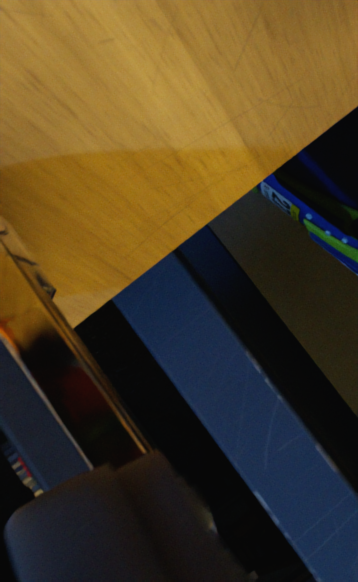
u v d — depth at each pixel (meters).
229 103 0.332
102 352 3.488
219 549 0.066
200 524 0.068
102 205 0.336
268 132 0.369
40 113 0.271
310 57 0.340
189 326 0.444
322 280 2.272
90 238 0.351
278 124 0.368
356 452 0.943
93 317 3.175
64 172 0.304
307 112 0.375
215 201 0.391
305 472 0.425
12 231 0.258
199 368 0.440
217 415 0.436
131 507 0.071
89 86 0.274
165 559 0.066
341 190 0.604
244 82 0.326
